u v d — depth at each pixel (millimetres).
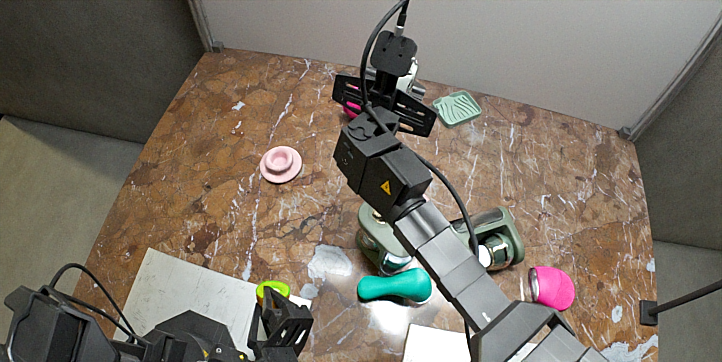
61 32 1166
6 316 1305
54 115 1858
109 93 1511
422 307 674
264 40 1000
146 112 1596
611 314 649
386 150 384
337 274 707
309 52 1006
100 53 1257
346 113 864
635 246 732
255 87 967
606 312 652
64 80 1482
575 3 657
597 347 613
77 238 1591
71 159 1852
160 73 1314
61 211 1667
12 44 1270
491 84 938
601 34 694
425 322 658
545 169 846
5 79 1587
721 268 1506
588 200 800
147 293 652
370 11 839
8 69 1481
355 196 799
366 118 405
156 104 1517
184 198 786
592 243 740
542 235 753
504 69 881
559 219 774
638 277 690
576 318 651
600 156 872
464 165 847
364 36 911
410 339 627
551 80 861
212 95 952
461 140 885
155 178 812
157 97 1466
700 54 581
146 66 1289
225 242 735
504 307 294
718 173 1035
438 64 930
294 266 714
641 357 589
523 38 783
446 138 887
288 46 1002
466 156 860
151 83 1383
